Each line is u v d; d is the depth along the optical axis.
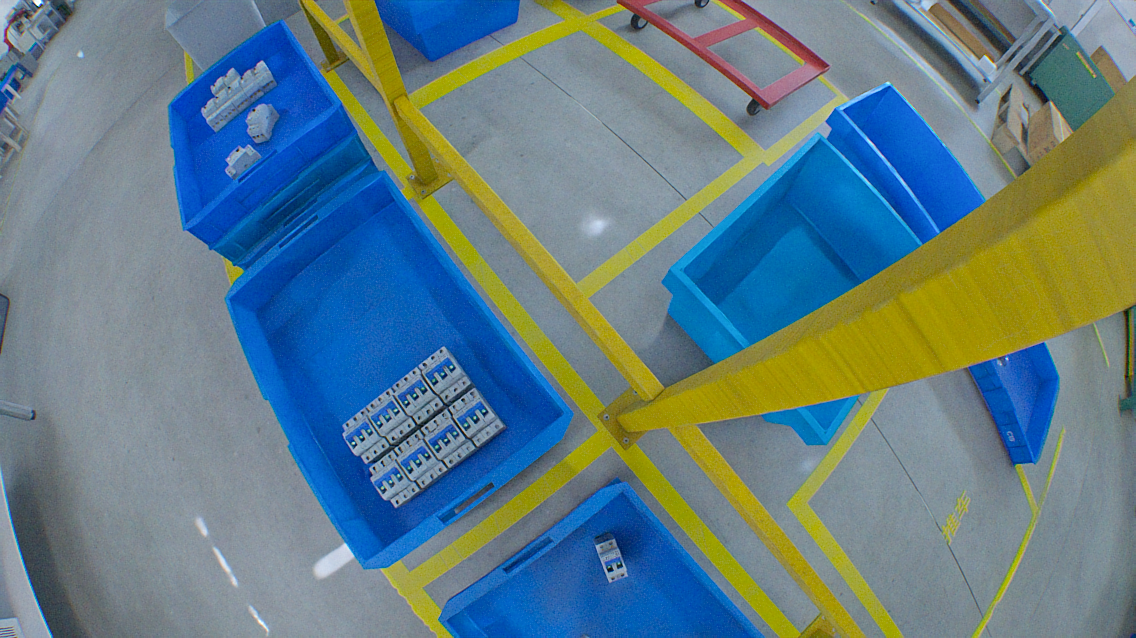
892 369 0.134
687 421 0.413
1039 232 0.055
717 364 0.348
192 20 0.715
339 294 0.740
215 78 0.776
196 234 0.629
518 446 0.664
